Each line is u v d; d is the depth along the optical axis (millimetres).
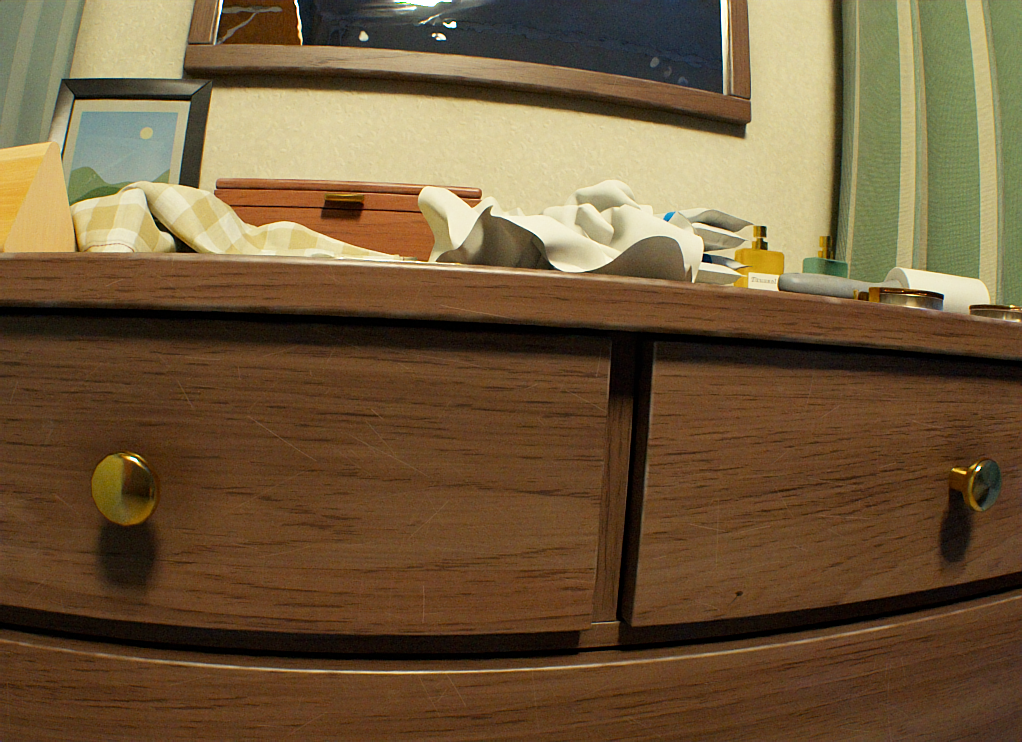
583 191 420
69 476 303
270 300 307
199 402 315
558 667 358
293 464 325
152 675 316
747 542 374
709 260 572
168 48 750
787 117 913
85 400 303
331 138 800
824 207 932
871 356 384
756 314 353
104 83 642
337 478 330
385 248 611
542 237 340
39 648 303
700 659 374
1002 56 758
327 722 336
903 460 394
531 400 345
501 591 349
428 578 341
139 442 310
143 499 285
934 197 790
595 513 356
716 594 373
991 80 723
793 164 918
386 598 338
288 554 327
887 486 392
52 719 305
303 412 325
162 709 318
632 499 374
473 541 344
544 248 379
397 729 343
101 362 304
